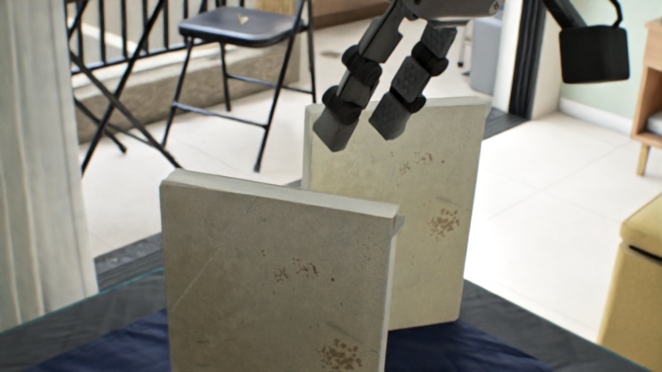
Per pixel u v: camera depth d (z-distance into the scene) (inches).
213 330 22.38
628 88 131.11
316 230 20.30
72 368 26.87
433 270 29.43
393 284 29.17
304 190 20.74
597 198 111.61
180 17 161.49
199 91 130.89
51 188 69.08
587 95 136.72
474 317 31.09
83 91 117.78
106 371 26.89
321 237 20.34
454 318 30.70
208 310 22.14
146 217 99.77
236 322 22.07
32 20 62.30
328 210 19.99
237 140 122.11
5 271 67.53
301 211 20.19
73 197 70.82
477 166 28.09
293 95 140.46
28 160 70.27
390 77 151.88
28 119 68.33
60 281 73.63
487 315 31.25
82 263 73.76
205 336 22.54
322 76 150.19
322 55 161.51
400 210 27.92
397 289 29.31
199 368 23.07
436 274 29.55
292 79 145.11
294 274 20.98
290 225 20.42
